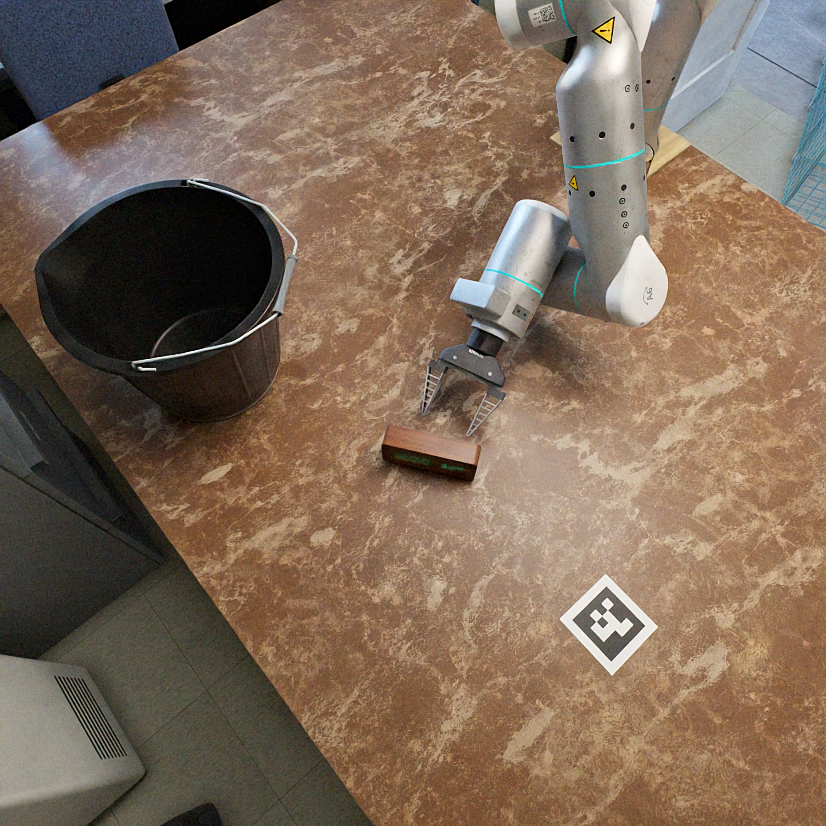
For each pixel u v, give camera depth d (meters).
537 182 1.273
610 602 0.906
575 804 0.796
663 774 0.810
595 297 0.893
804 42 2.594
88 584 1.459
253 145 1.326
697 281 1.160
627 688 0.855
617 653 0.875
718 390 1.058
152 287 1.031
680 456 1.006
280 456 1.010
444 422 1.035
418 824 0.787
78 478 1.371
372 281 1.165
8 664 1.198
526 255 0.899
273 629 0.892
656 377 1.070
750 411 1.040
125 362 0.781
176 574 1.638
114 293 0.972
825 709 0.842
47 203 1.257
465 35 1.486
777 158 2.293
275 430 1.031
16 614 1.338
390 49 1.464
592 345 1.100
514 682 0.860
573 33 0.768
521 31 0.783
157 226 0.959
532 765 0.815
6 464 1.004
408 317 1.129
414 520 0.962
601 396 1.055
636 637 0.884
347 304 1.142
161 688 1.516
